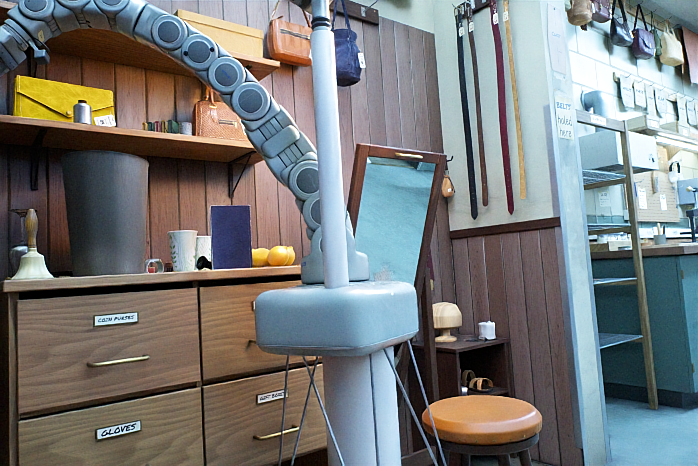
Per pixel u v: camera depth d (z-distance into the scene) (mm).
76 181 1253
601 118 2839
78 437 1150
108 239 1269
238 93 1239
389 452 1158
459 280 2572
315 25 1129
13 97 1449
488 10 2437
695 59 4646
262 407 1422
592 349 2189
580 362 2123
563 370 2136
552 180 2175
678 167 4300
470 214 2518
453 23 2606
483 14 2460
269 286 1474
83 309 1183
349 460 1142
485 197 2388
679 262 2857
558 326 2154
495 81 2405
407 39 2580
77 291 1570
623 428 2583
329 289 1076
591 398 2145
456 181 2588
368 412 1146
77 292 1569
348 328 1033
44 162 1564
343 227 1095
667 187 4217
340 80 2130
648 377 2890
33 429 1102
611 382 3145
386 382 1174
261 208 1990
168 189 1781
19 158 1526
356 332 1031
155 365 1265
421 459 1974
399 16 2562
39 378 1118
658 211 4067
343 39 2130
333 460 1171
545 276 2202
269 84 2070
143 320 1259
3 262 1475
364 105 2362
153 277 1272
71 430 1144
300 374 1505
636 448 2307
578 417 2083
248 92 1238
